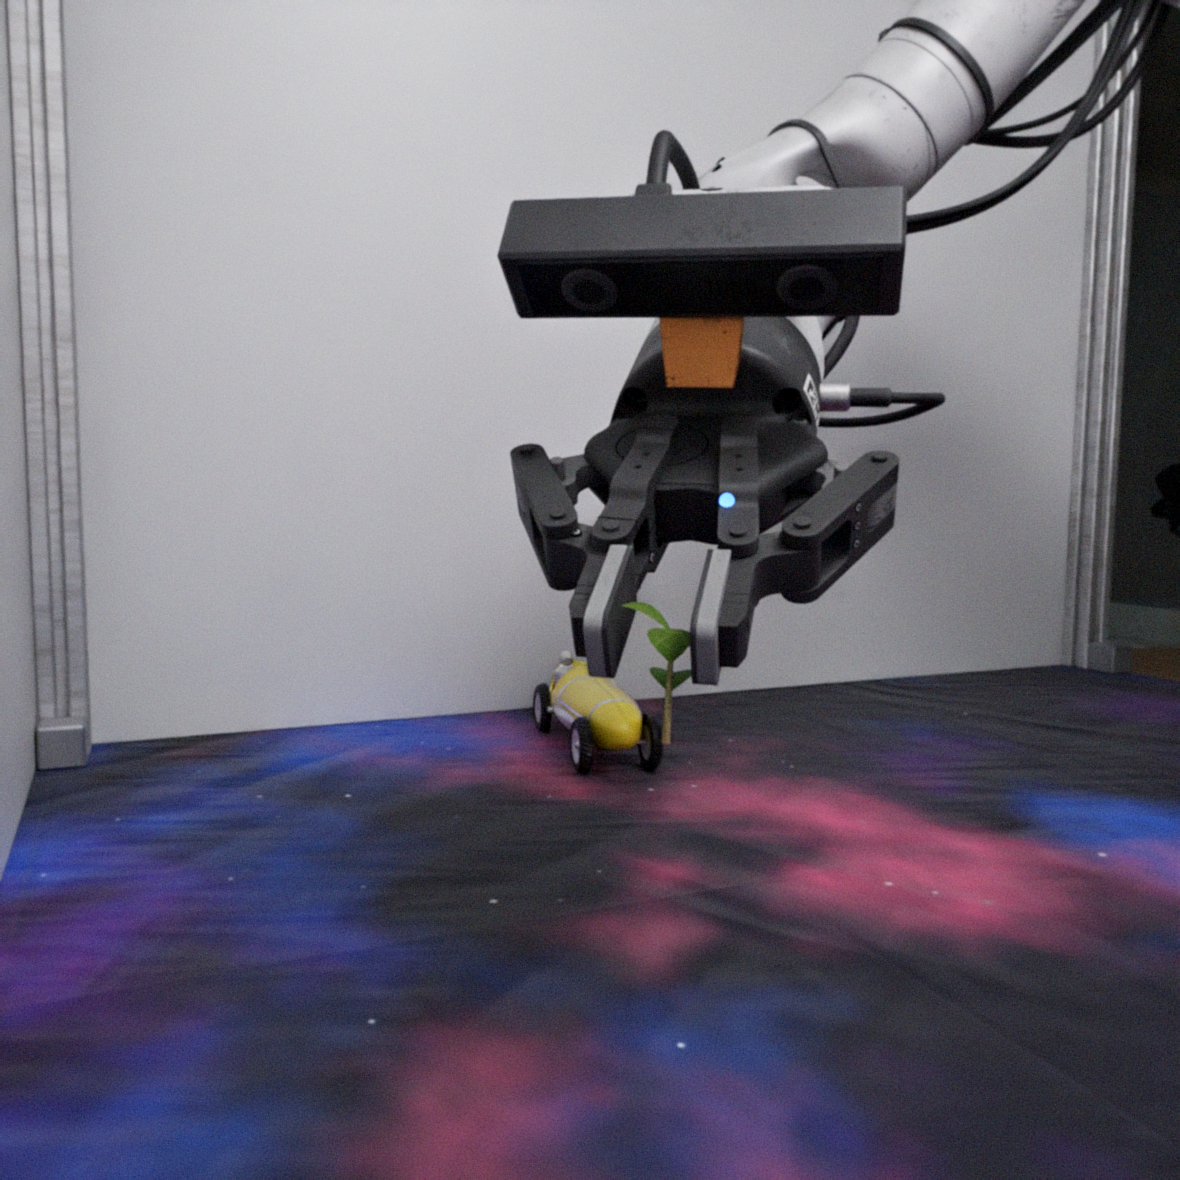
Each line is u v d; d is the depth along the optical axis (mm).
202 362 719
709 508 337
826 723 799
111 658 714
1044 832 553
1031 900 462
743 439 342
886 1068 328
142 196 695
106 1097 309
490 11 776
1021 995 376
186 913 440
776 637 929
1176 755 714
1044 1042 344
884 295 320
